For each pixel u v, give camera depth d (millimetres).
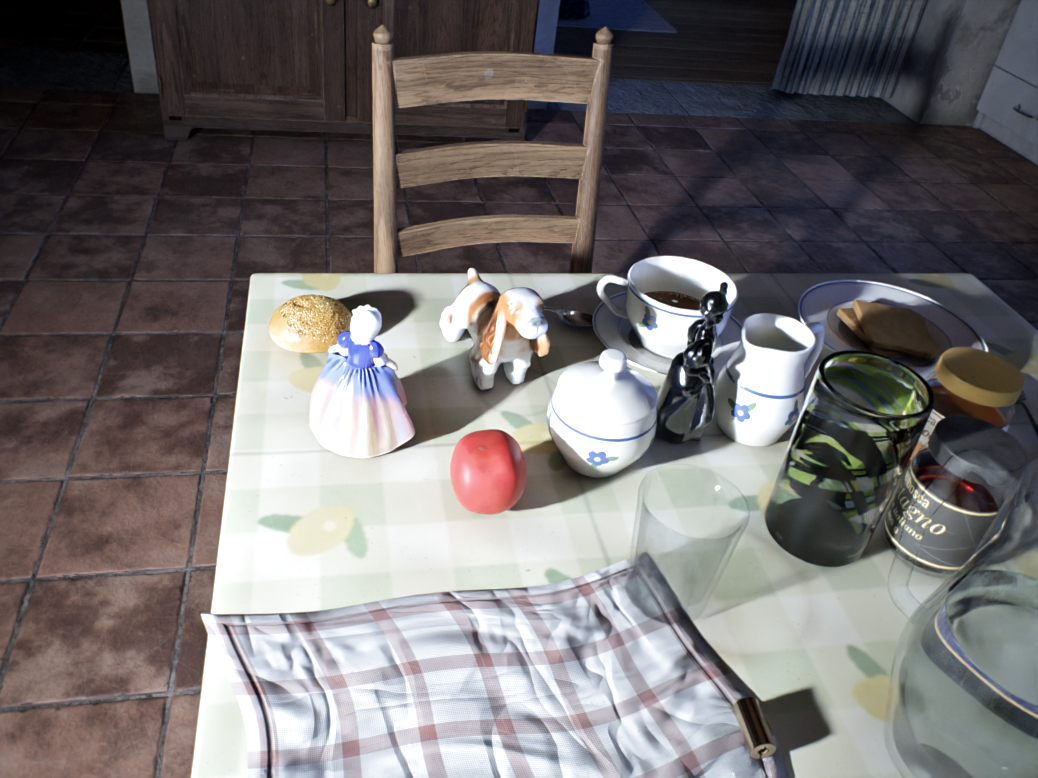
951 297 1028
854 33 3963
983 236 3091
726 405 747
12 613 1448
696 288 883
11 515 1616
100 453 1768
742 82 4285
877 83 4121
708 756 522
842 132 3840
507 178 3070
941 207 3266
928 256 2914
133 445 1797
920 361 895
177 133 3022
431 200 2867
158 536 1611
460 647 565
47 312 2139
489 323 753
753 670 576
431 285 927
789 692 565
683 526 676
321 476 679
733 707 540
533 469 711
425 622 578
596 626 590
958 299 1026
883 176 3462
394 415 696
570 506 681
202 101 2956
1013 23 3809
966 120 4081
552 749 515
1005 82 3859
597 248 2716
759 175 3336
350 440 692
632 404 670
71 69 3475
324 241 2571
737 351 743
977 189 3453
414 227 1379
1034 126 3707
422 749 507
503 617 588
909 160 3639
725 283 684
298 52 2919
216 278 2346
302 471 681
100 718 1318
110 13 4113
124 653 1410
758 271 2704
